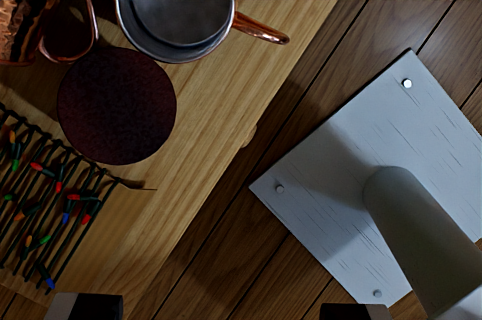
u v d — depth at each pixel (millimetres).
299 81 1329
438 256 987
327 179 1385
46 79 546
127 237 593
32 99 551
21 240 572
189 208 586
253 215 1420
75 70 422
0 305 1473
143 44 447
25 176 553
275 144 1370
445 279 931
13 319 1485
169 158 571
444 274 942
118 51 426
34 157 539
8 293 1464
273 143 1369
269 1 531
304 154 1366
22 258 565
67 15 530
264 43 541
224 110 558
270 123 1356
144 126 434
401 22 1297
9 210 563
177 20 532
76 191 559
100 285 608
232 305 1489
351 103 1334
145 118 433
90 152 428
